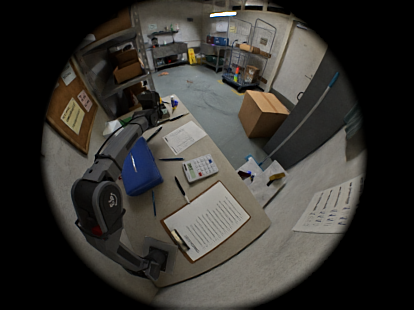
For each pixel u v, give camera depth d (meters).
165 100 0.771
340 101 0.339
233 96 2.124
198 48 3.335
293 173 0.804
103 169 0.128
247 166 1.031
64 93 0.177
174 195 0.427
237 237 0.339
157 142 0.563
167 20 1.863
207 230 0.354
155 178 0.385
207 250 0.310
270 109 1.127
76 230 0.117
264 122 1.253
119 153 0.169
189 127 0.621
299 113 0.745
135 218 0.360
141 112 0.289
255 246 0.300
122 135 0.202
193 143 0.563
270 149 1.302
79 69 0.268
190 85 2.339
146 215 0.373
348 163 0.186
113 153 0.157
